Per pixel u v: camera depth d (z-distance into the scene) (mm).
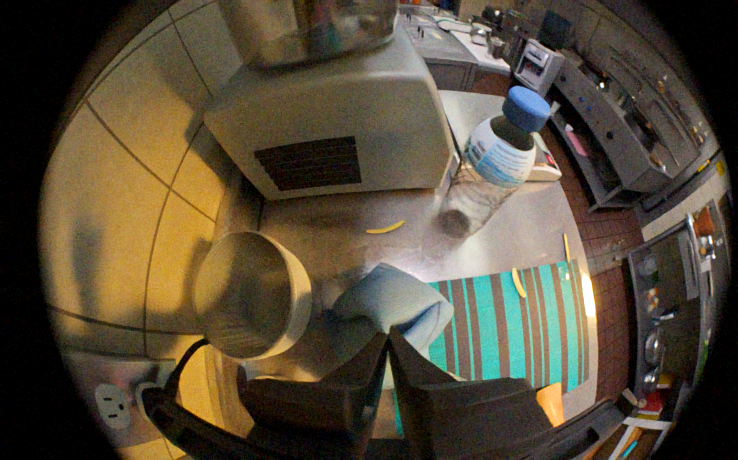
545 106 103
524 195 319
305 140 197
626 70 708
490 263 277
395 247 286
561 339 226
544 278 264
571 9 905
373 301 131
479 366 223
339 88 147
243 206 275
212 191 230
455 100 330
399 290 171
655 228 910
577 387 192
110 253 72
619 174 872
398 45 166
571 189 1413
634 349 822
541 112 100
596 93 859
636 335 871
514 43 1648
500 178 150
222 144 176
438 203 311
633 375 714
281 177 243
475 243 288
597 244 1221
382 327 105
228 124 155
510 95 109
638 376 559
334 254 282
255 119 159
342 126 187
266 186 260
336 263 278
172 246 156
